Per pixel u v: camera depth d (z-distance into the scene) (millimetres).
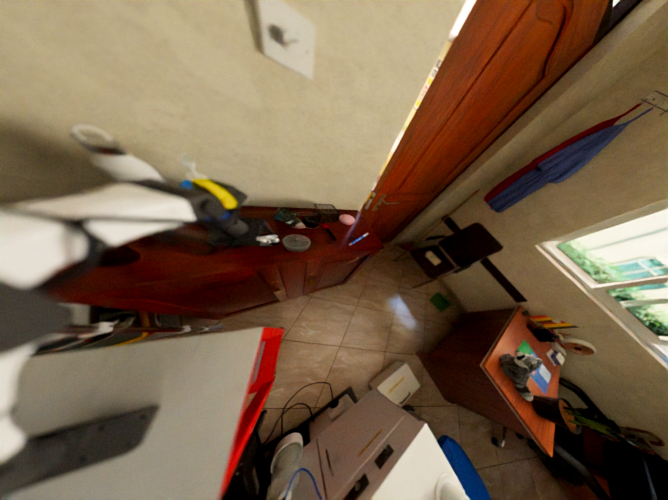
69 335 377
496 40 429
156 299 454
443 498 445
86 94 267
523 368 831
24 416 230
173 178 424
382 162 644
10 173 314
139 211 193
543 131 1001
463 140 813
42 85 246
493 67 508
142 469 245
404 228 1889
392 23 320
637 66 783
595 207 1007
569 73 740
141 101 293
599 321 1148
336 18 290
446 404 1288
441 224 1881
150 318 677
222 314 857
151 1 221
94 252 158
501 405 888
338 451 580
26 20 204
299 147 471
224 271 430
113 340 588
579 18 509
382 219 1230
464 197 1525
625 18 612
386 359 1276
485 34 400
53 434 224
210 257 433
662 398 1040
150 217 205
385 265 1882
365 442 572
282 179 547
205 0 234
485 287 1712
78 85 257
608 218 983
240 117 363
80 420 245
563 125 1003
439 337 1640
